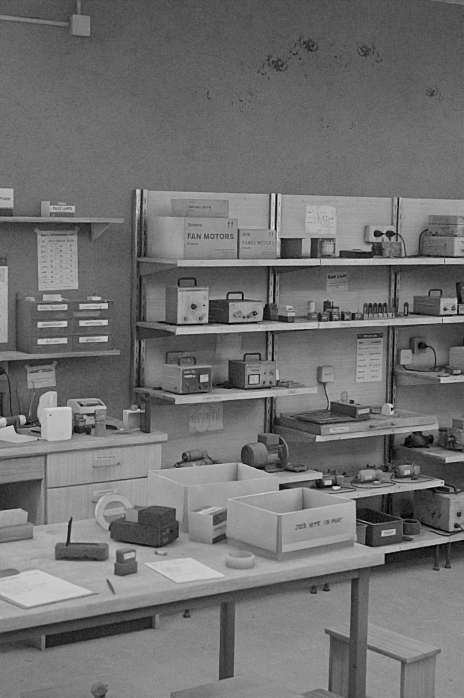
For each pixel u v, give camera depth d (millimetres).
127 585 3440
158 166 6117
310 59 6557
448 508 6742
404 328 7046
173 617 5854
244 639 5571
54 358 5906
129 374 6137
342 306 6787
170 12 6074
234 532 3839
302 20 6506
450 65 7095
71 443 5315
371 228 6786
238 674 5147
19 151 5711
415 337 7083
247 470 4320
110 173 5977
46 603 3256
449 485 6873
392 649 4226
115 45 5928
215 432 6408
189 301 5900
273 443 6237
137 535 3849
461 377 6786
